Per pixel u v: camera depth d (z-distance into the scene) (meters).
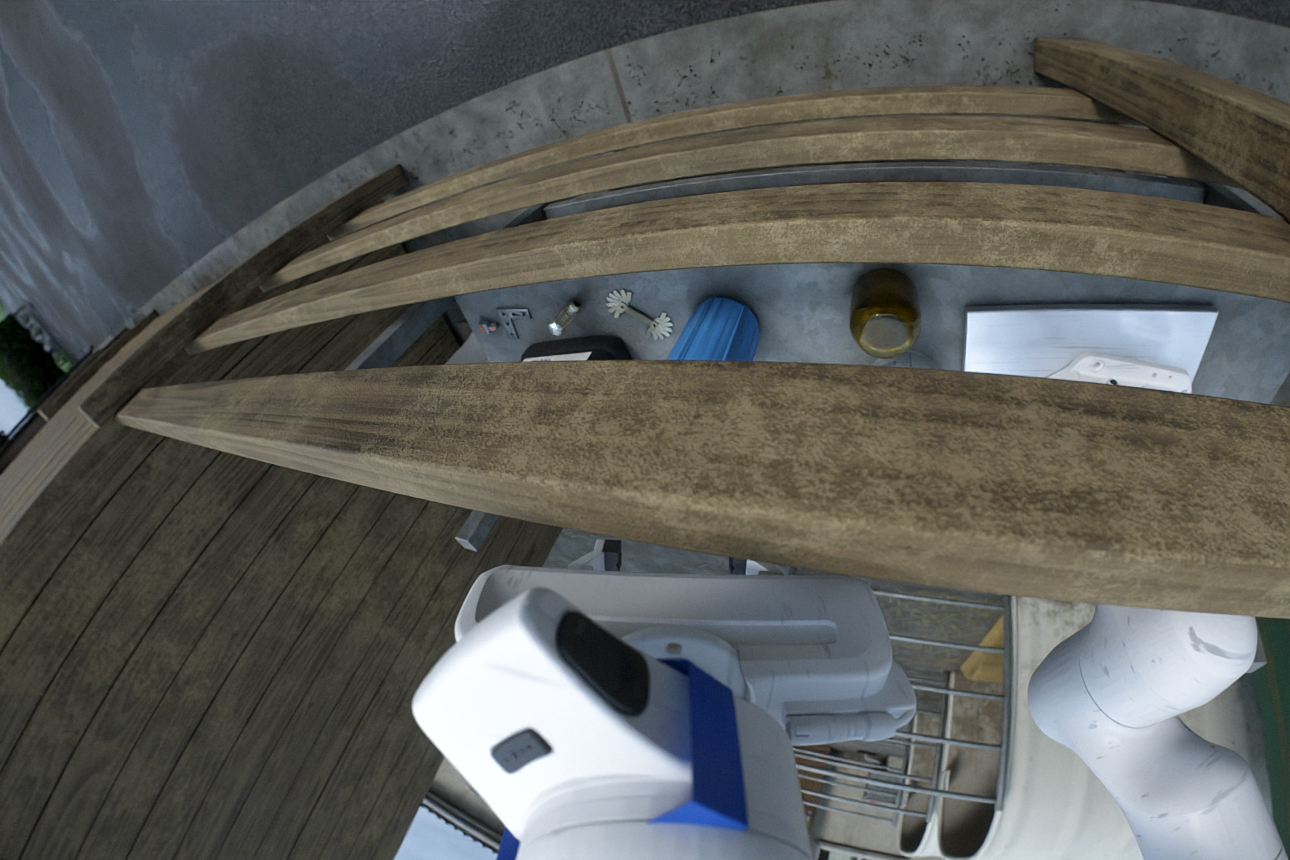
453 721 0.123
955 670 2.812
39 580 0.691
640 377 0.241
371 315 1.584
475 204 0.741
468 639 0.124
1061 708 0.324
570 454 0.215
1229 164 0.234
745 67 0.907
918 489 0.154
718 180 0.766
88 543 0.811
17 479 1.166
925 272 0.462
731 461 0.187
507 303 0.727
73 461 0.774
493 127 1.217
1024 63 0.662
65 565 0.753
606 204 0.876
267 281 1.121
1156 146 0.321
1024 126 0.404
